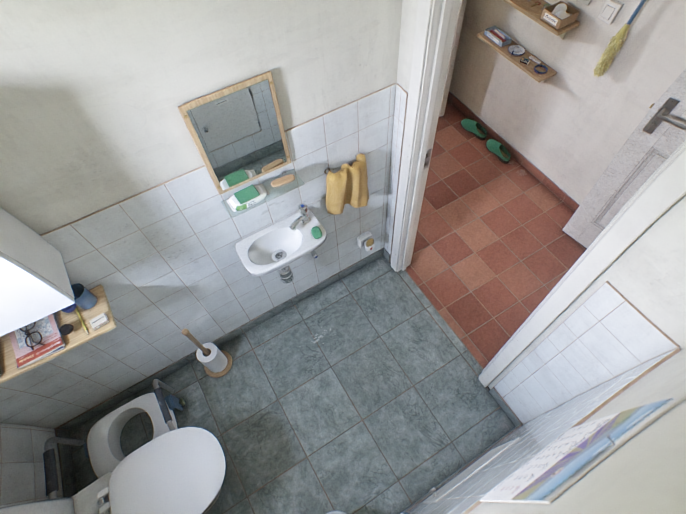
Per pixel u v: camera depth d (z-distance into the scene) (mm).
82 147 1176
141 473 1733
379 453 2159
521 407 2056
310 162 1713
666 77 2053
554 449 868
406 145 1779
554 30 2237
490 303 2571
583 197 2790
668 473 442
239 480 2109
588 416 1006
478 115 3303
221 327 2325
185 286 1880
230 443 2197
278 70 1328
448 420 2233
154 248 1603
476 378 2342
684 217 918
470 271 2687
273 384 2347
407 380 2343
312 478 2107
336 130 1657
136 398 2164
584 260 1201
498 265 2706
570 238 2800
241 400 2307
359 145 1801
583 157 2639
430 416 2245
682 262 972
